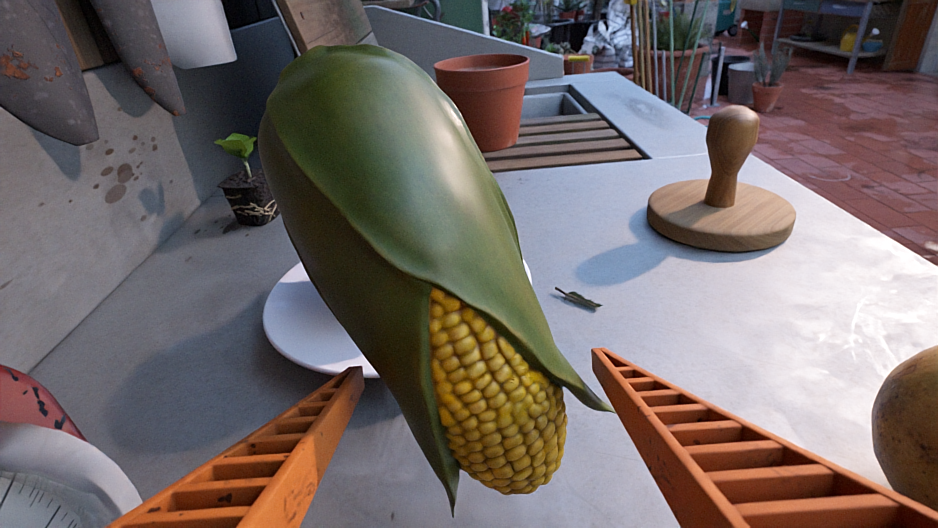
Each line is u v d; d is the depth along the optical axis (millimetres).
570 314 307
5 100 223
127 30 306
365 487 214
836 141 3057
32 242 302
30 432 101
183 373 285
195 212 488
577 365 269
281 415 124
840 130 3224
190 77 500
